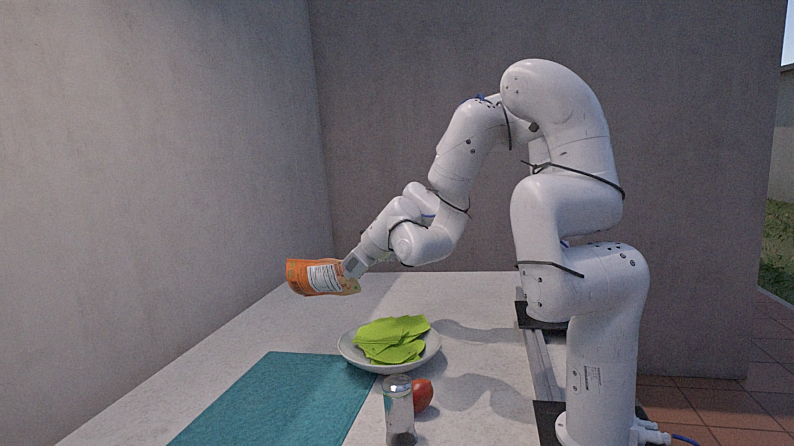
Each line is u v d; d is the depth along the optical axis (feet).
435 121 7.185
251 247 5.441
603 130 1.863
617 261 1.795
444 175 2.387
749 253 6.522
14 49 2.809
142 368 3.749
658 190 6.623
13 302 2.768
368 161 7.614
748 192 6.346
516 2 6.507
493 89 6.859
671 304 6.950
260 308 4.694
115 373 3.486
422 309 4.321
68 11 3.171
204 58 4.644
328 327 4.049
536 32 6.534
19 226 2.813
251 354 3.610
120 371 3.532
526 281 1.866
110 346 3.447
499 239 7.374
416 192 3.548
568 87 1.842
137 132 3.755
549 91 1.867
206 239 4.608
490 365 3.149
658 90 6.326
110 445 2.560
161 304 3.976
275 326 4.166
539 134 2.393
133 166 3.705
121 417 2.839
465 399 2.755
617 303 1.816
